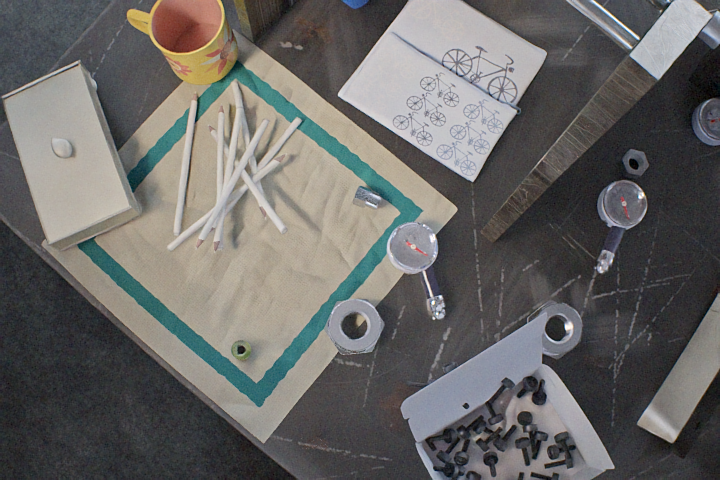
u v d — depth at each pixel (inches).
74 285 38.31
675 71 40.38
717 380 36.35
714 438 37.43
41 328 62.27
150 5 40.62
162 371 61.89
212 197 39.01
